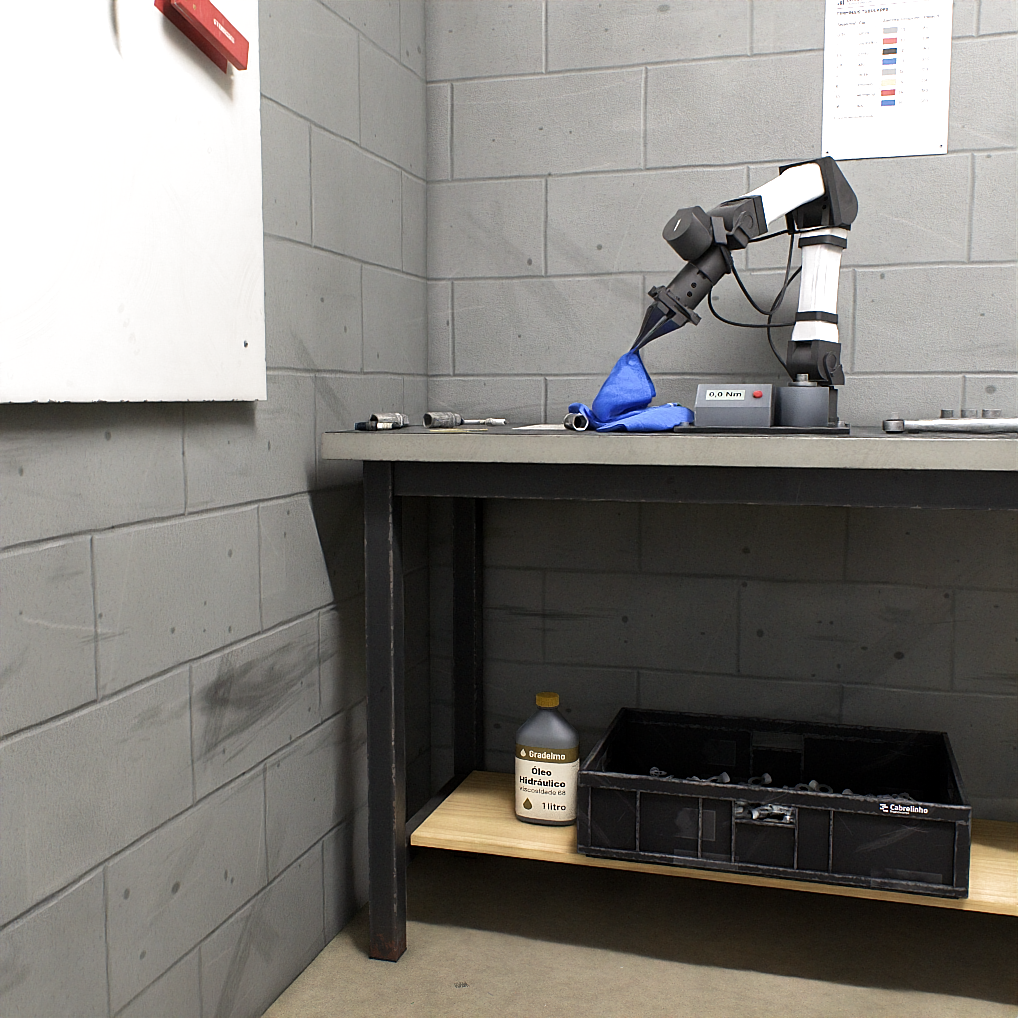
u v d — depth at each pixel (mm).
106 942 1376
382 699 1887
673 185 2221
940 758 2066
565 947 1982
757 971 1899
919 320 2119
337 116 1938
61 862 1291
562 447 1708
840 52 2109
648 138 2226
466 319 2366
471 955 1954
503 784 2231
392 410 2215
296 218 1803
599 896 2183
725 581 2268
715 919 2087
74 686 1304
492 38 2294
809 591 2224
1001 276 2073
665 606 2307
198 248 1475
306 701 1886
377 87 2100
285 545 1798
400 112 2212
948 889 1709
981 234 2075
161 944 1491
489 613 2416
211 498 1580
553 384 2328
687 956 1950
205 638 1575
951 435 1628
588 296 2290
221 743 1625
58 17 1201
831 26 2109
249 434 1677
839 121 2121
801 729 2133
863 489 1649
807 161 1907
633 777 1831
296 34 1785
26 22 1154
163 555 1471
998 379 2091
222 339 1539
